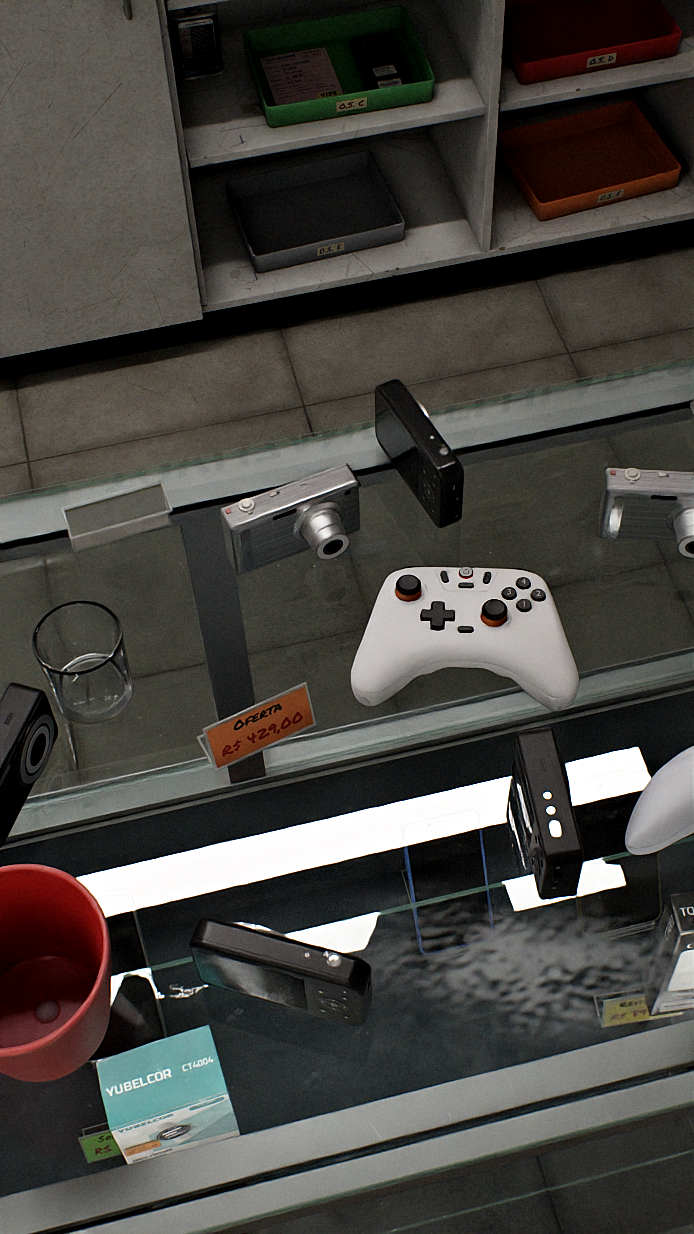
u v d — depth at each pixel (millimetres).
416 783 1483
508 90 2307
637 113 2641
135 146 2148
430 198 2577
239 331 2548
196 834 1458
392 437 1104
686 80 2512
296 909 1410
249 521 1033
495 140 2317
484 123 2308
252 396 2468
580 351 2506
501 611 983
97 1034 852
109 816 1465
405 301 2585
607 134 2656
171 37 2412
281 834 1456
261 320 2540
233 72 2353
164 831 1461
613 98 2719
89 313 2374
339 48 2376
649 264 2620
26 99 2047
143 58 2040
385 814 1465
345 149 2659
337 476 1053
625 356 2495
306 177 2598
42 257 2265
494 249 2499
